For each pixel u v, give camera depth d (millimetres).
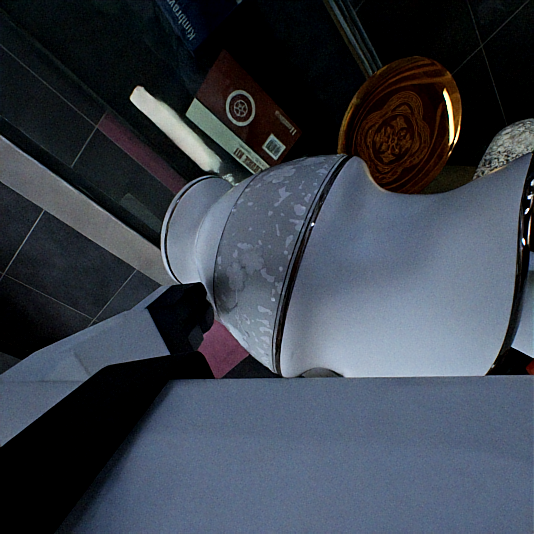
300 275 54
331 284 58
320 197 57
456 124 263
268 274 58
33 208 1101
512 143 271
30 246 1179
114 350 57
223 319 79
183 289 69
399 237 57
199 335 71
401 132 270
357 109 249
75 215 269
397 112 259
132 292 1370
